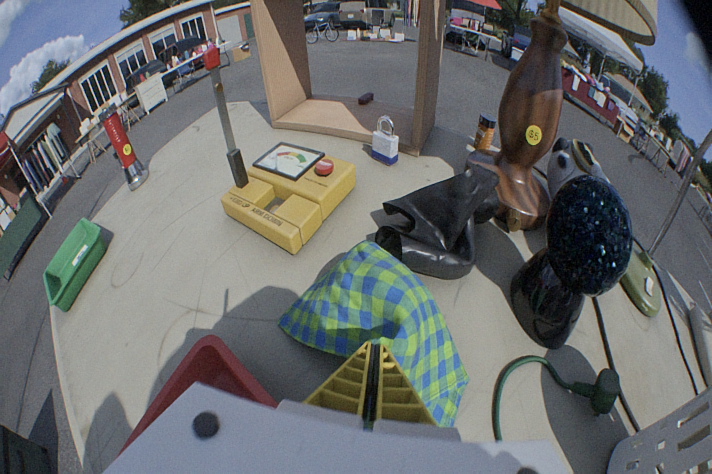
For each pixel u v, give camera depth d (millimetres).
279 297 244
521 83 184
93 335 242
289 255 272
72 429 173
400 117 421
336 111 454
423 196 243
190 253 295
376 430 64
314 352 212
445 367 164
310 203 271
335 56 4549
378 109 448
